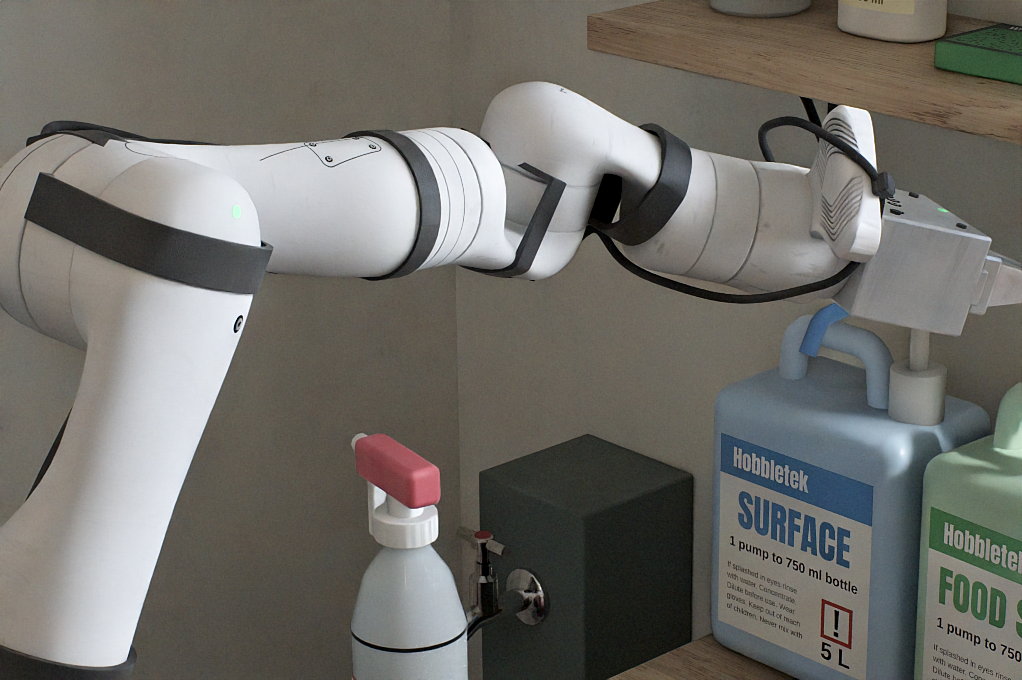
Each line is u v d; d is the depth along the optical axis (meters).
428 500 1.572
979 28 1.758
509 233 1.250
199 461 2.190
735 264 1.292
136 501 0.999
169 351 0.985
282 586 2.295
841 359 1.986
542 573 2.127
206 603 2.236
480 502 2.172
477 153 1.191
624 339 2.184
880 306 1.308
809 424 1.776
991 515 1.658
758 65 1.703
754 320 2.052
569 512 2.079
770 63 1.694
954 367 1.895
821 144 1.299
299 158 1.121
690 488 2.154
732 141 2.023
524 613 2.141
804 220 1.291
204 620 2.240
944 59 1.627
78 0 1.987
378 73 2.223
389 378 2.324
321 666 2.355
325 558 2.324
